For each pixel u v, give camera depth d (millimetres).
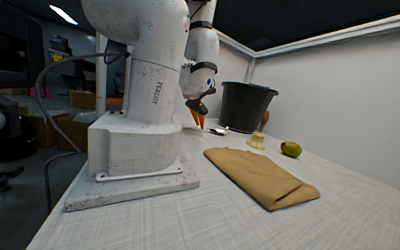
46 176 182
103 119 184
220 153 325
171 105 205
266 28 2704
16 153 1205
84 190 146
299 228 177
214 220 161
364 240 182
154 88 176
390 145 418
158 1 149
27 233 731
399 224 233
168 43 164
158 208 160
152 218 147
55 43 3173
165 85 182
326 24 2228
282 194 202
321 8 1937
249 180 225
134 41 191
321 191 285
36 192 966
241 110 635
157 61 166
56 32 5369
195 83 347
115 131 153
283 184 226
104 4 161
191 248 127
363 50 488
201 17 319
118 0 155
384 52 445
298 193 230
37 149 1383
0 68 926
